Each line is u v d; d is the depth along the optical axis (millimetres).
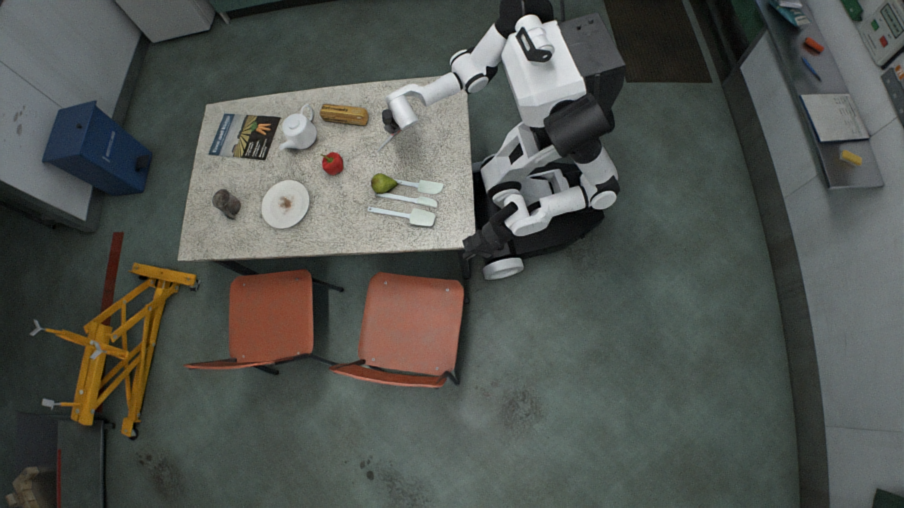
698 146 2403
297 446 2073
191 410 2163
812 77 1494
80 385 1770
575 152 1105
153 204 2587
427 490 1966
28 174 2015
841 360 1584
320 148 1735
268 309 1845
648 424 1973
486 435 2029
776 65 1943
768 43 1977
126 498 2019
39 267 2533
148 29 2866
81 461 1848
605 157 1158
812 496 1660
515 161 1595
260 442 2090
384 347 1758
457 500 1941
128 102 2876
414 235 1588
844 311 1581
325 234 1617
